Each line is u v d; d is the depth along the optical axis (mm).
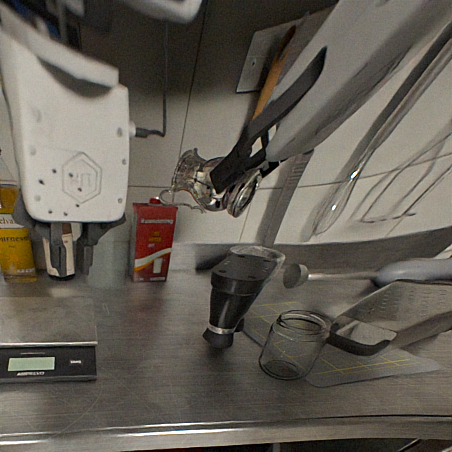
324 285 794
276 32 624
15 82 233
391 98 710
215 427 370
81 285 732
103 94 247
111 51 600
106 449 369
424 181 814
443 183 826
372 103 705
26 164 256
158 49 606
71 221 303
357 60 295
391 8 286
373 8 290
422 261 748
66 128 248
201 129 665
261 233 828
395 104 716
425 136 760
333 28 301
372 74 313
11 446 343
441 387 455
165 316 613
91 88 243
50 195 277
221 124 666
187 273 832
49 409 383
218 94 643
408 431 407
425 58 695
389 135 709
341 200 800
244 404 406
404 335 484
